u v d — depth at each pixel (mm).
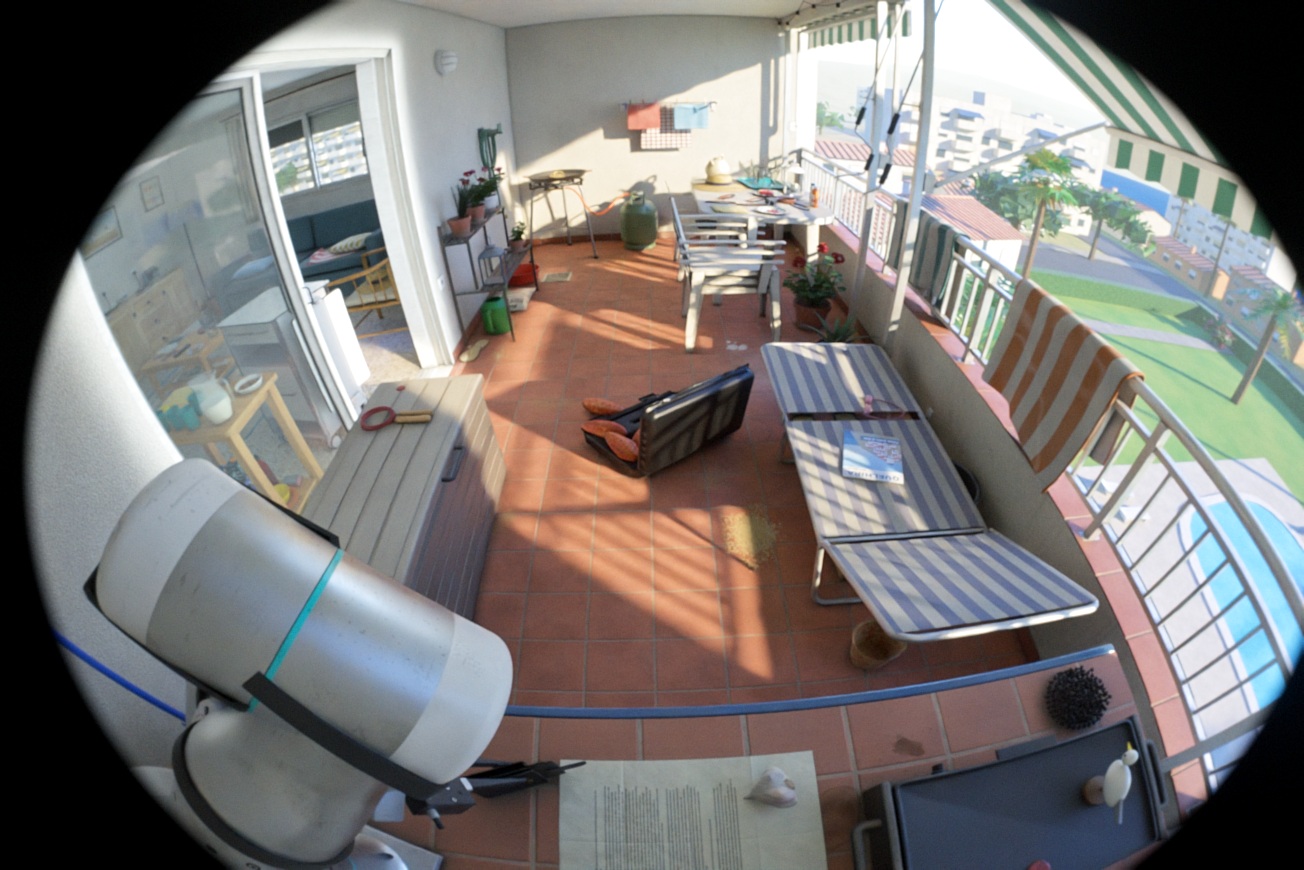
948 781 569
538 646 1748
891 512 1812
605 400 2660
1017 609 1142
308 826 163
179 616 140
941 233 2127
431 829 575
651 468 2210
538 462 2444
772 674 1665
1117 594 1249
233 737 174
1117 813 424
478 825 590
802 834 587
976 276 1956
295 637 164
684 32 3199
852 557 1537
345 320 2294
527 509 2228
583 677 1663
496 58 3046
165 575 139
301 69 2473
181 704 852
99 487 727
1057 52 1203
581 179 3874
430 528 1529
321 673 166
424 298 2782
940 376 2322
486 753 684
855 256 3209
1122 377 1194
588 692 1622
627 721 736
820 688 1617
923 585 1334
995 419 1893
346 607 185
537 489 2315
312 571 184
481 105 2999
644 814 620
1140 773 503
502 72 3270
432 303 2812
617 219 4625
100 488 730
